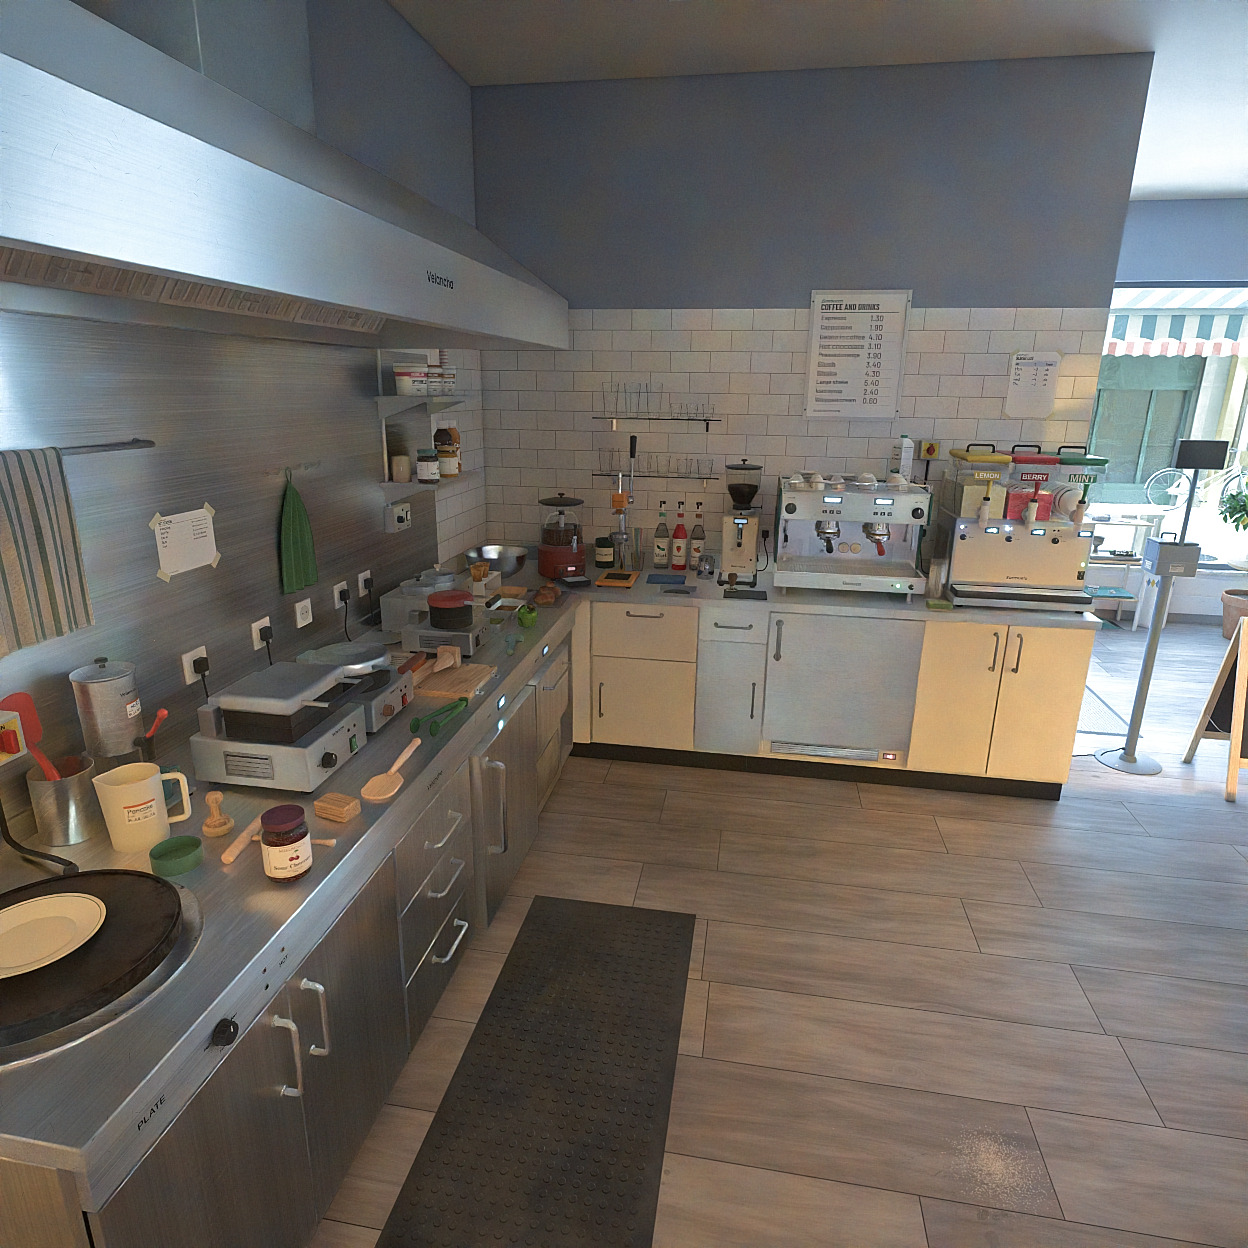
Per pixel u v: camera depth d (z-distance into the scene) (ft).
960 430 12.478
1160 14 9.697
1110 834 11.089
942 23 10.012
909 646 11.442
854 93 11.478
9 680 5.217
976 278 11.859
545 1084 6.974
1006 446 12.427
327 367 8.757
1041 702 11.417
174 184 3.045
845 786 12.332
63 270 5.015
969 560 11.603
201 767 6.028
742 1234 5.778
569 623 11.583
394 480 10.172
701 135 11.967
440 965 7.277
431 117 11.024
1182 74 11.504
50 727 5.546
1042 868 10.275
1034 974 8.400
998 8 9.601
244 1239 4.502
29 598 5.029
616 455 13.527
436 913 7.102
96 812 5.422
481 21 10.130
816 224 12.030
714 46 10.776
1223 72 11.413
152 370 6.268
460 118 12.017
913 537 11.568
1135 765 13.079
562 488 13.851
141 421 6.189
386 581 10.473
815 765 12.500
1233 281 19.264
